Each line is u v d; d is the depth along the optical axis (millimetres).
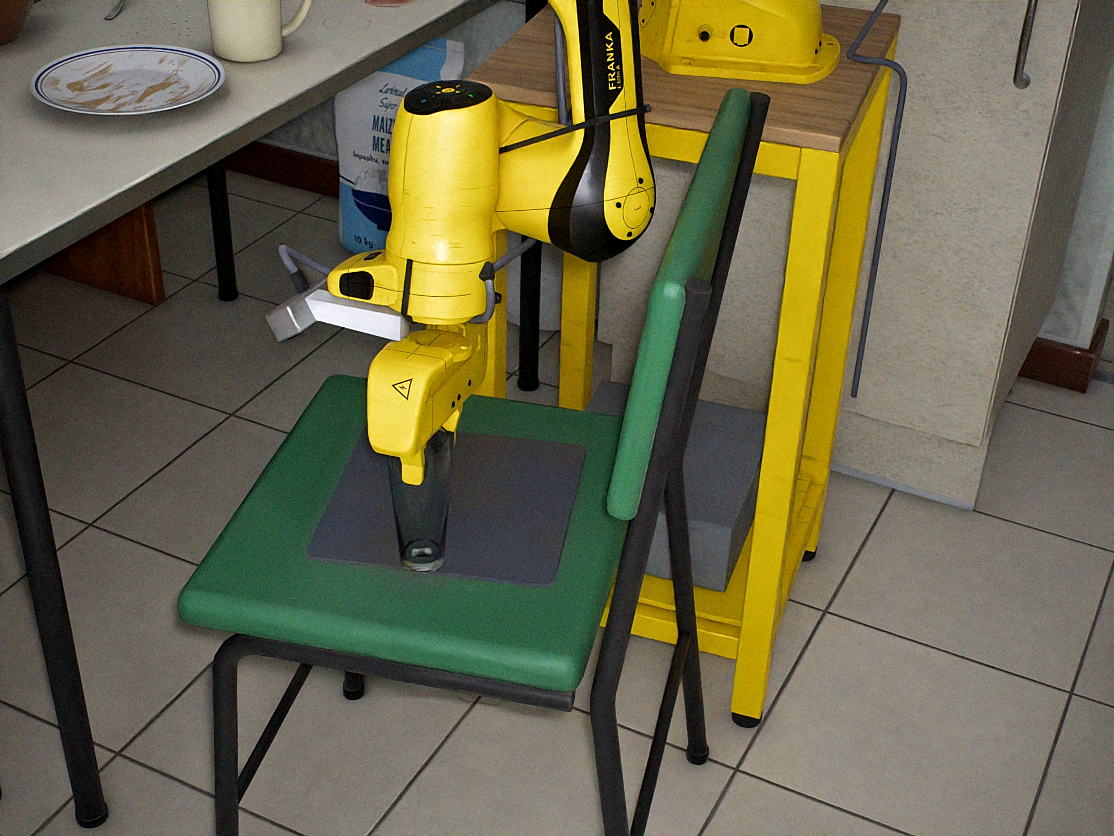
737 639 1824
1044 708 1938
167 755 1826
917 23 1902
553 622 1327
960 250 2022
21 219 1331
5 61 1642
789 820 1771
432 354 1230
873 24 1586
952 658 2011
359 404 1606
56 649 1584
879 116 1798
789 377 1611
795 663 1994
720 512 1842
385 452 1218
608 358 2622
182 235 2957
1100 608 2106
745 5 1560
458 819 1757
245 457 2344
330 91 1645
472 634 1311
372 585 1361
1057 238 2303
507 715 1899
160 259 2873
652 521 1188
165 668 1951
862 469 2339
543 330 2694
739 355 2262
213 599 1342
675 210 2192
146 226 2637
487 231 1230
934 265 2050
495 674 1303
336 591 1353
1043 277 2277
